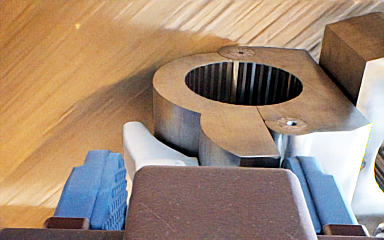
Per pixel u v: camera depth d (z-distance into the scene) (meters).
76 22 0.248
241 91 0.252
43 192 0.304
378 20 0.228
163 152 0.207
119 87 0.270
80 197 0.139
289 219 0.086
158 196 0.090
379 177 0.259
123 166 0.170
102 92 0.271
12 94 0.266
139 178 0.095
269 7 0.252
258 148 0.175
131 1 0.245
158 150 0.208
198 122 0.199
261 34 0.260
